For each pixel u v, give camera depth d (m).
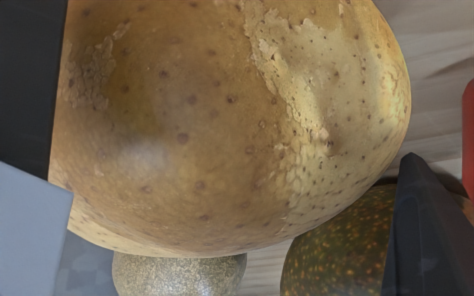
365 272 0.239
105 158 0.140
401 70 0.163
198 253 0.163
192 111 0.133
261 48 0.140
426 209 0.165
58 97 0.146
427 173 0.175
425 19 0.195
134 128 0.135
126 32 0.137
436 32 0.200
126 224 0.153
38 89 0.114
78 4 0.151
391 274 0.166
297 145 0.145
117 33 0.138
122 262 0.300
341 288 0.241
